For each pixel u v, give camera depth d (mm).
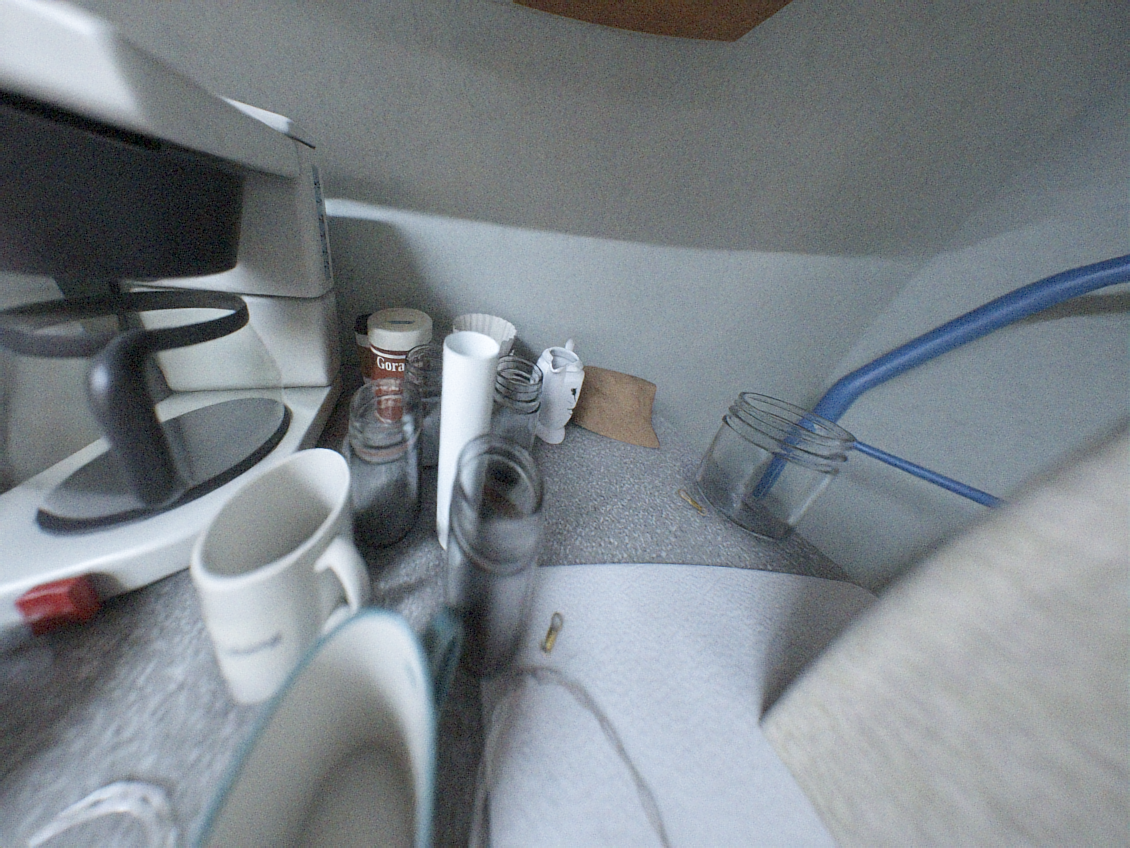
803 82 488
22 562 212
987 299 595
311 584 171
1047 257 569
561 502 318
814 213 568
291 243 310
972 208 607
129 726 183
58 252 179
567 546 276
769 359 683
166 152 270
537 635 213
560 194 484
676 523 319
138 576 218
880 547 675
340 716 151
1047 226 571
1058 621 133
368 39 383
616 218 514
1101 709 131
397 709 154
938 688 152
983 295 598
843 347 693
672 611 243
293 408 342
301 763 140
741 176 523
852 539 702
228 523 180
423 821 101
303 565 162
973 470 601
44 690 198
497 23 396
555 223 500
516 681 193
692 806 176
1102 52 545
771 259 590
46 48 139
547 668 200
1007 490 583
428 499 300
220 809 104
